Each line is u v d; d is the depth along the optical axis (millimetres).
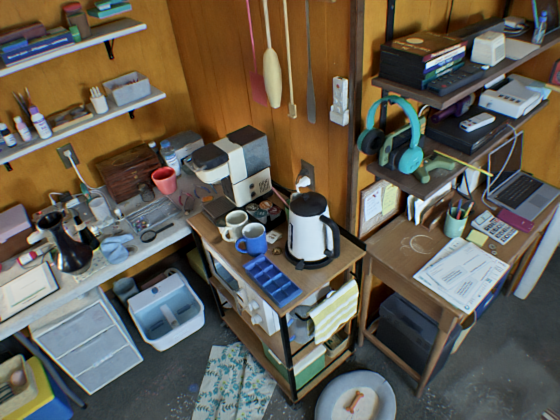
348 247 1319
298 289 1168
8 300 1326
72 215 1697
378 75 978
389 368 1776
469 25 1113
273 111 1386
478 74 923
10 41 1249
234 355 1888
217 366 1861
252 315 1525
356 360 1826
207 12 1412
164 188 1713
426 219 1445
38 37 1302
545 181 1594
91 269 1424
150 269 2331
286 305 1160
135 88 1631
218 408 1680
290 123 1337
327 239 1224
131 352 1959
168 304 2142
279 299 1176
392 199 1436
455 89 889
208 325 2054
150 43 1691
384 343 1775
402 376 1739
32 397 1518
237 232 1340
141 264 2280
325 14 961
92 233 1481
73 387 1822
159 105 1871
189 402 1734
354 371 1703
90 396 1781
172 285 2082
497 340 1818
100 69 1606
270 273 1258
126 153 1761
